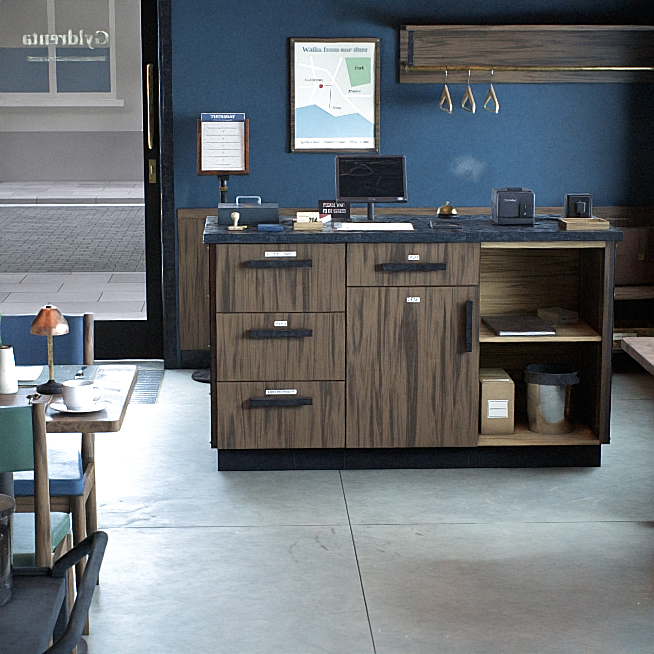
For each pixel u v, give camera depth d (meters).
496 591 5.212
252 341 6.457
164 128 8.357
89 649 4.727
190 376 8.395
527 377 6.692
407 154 8.438
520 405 7.088
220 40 8.299
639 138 8.476
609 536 5.772
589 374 6.796
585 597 5.157
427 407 6.533
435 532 5.817
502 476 6.538
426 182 8.467
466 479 6.495
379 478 6.509
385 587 5.249
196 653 4.698
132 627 4.900
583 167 8.489
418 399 6.526
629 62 8.387
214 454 6.872
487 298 7.001
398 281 6.441
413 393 6.520
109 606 5.077
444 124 8.420
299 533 5.805
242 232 6.395
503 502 6.182
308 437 6.533
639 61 8.388
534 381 6.663
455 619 4.966
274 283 6.421
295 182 8.438
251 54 8.318
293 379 6.490
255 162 8.412
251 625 4.917
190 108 8.351
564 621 4.950
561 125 8.447
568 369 6.817
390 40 8.336
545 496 6.261
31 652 2.336
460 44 8.334
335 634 4.844
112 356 8.760
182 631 4.868
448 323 6.478
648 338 5.327
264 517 5.994
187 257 8.478
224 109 8.359
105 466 6.685
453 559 5.524
